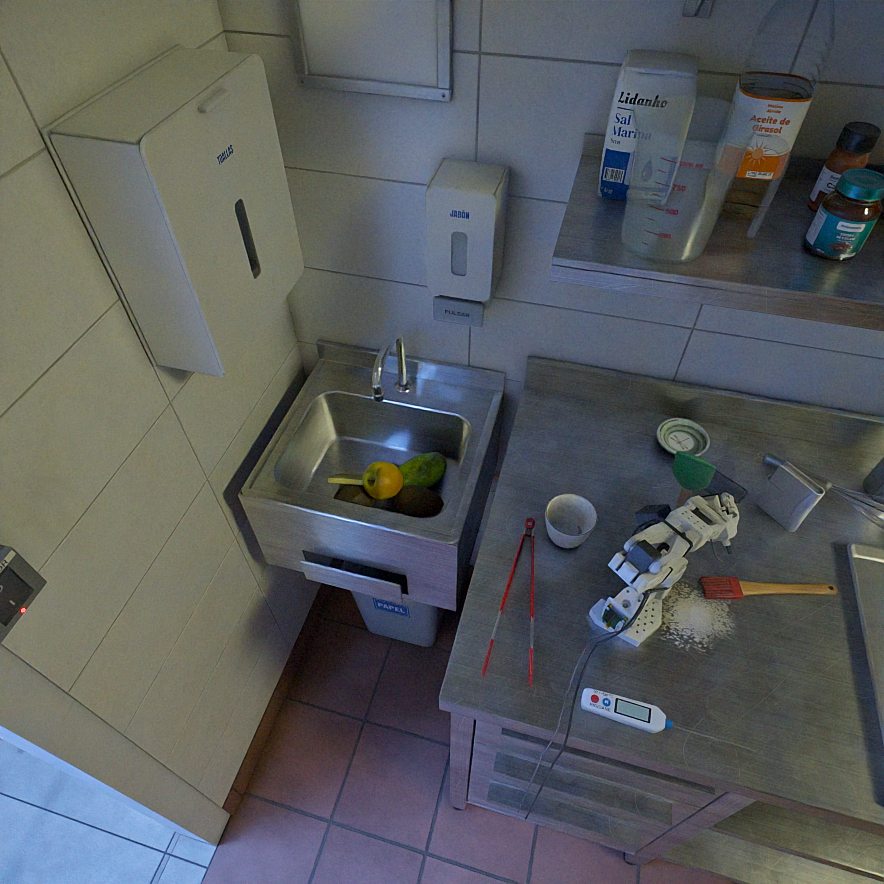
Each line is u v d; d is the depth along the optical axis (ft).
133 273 2.586
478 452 3.956
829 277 2.339
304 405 4.249
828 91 2.574
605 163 2.624
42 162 2.228
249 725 5.108
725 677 2.931
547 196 3.231
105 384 2.750
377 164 3.357
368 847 5.000
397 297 3.995
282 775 5.348
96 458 2.787
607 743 2.748
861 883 4.280
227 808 4.984
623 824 3.963
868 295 2.265
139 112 2.285
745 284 2.319
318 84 3.087
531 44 2.741
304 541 3.985
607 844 4.569
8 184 2.119
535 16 2.660
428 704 5.721
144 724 3.593
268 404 4.299
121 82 2.469
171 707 3.848
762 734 2.765
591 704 2.799
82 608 2.893
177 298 2.626
